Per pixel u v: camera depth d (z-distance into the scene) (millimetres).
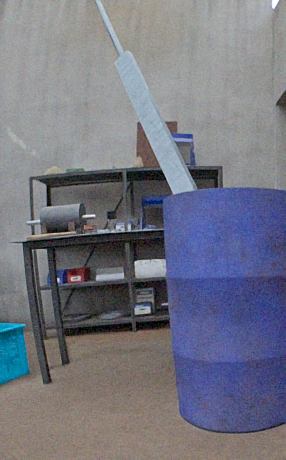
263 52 3023
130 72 1384
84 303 3125
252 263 1138
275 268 1183
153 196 2905
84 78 2591
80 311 3129
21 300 2914
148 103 1384
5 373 1839
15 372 1765
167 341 2590
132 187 2995
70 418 1341
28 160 2630
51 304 3022
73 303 3090
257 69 3057
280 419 1330
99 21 2457
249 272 1140
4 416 1306
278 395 1300
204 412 1277
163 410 1455
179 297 1212
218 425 1272
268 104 3186
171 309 1283
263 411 1279
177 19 2683
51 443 1137
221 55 2918
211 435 1259
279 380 1289
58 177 2521
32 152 2624
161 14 2621
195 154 3113
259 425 1286
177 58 2806
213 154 3163
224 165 3221
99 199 2945
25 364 1822
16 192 2666
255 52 3001
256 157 3292
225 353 1197
